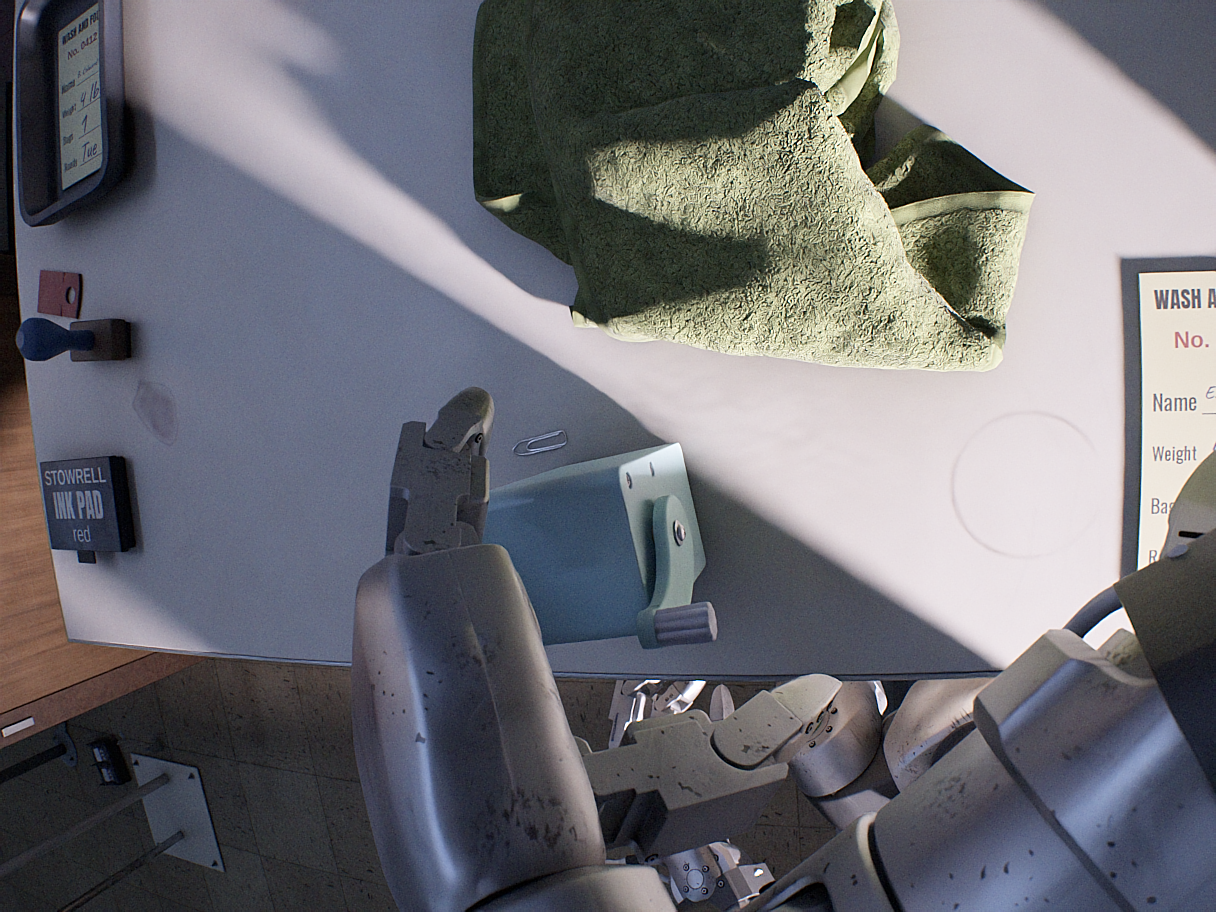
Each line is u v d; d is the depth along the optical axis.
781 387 0.313
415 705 0.127
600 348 0.340
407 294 0.374
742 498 0.324
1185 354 0.253
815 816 1.251
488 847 0.116
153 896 2.022
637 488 0.252
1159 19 0.242
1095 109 0.256
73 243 0.473
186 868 1.927
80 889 2.206
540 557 0.248
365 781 0.160
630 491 0.243
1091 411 0.270
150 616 0.477
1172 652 0.084
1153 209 0.253
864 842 0.115
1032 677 0.103
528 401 0.356
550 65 0.299
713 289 0.287
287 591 0.425
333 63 0.378
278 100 0.393
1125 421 0.265
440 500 0.177
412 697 0.128
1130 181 0.255
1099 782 0.083
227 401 0.428
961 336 0.257
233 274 0.417
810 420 0.310
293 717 1.674
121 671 1.375
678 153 0.269
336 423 0.399
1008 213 0.253
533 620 0.152
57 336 0.413
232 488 0.433
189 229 0.427
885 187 0.272
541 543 0.247
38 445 0.510
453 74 0.353
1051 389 0.275
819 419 0.309
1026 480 0.281
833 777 0.528
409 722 0.127
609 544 0.238
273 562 0.427
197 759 1.832
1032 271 0.273
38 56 0.458
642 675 0.351
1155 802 0.077
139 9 0.432
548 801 0.125
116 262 0.456
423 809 0.120
